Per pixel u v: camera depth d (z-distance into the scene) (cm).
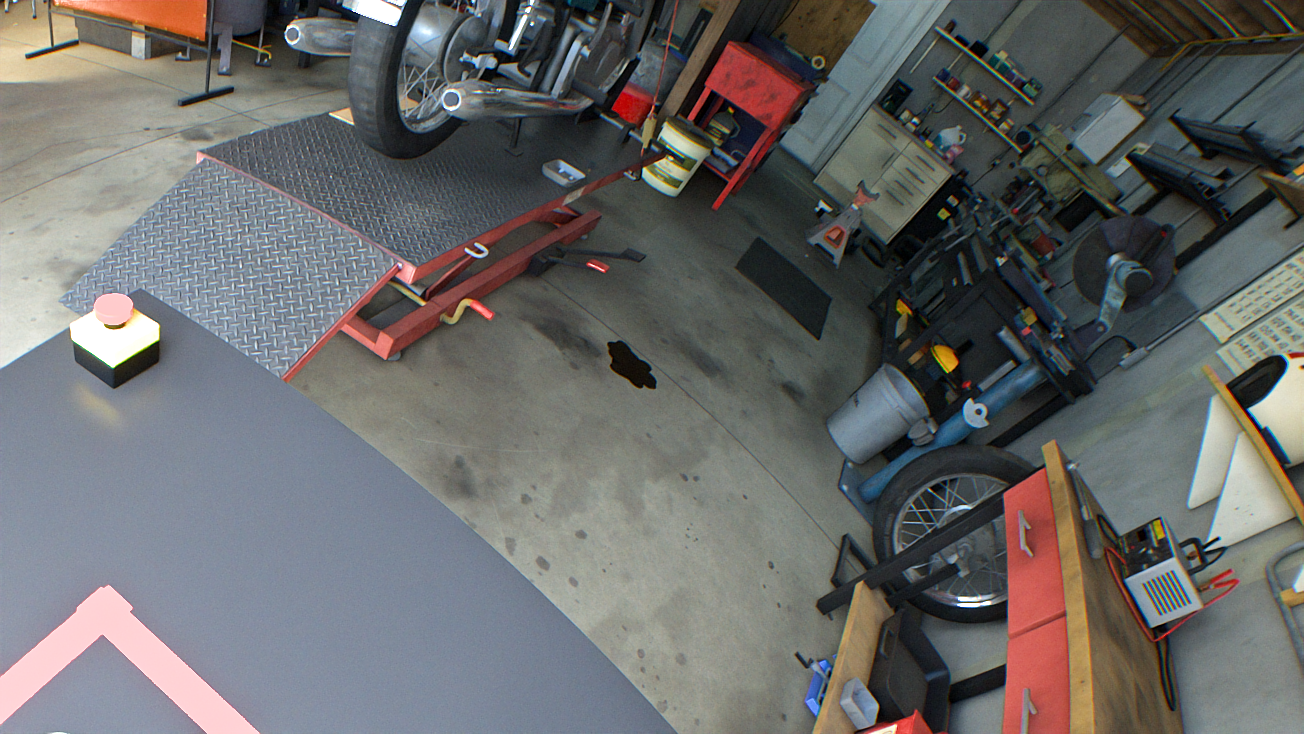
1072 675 47.7
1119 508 73.6
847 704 114.9
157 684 52.5
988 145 174.4
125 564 55.7
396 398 159.7
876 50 195.1
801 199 273.4
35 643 53.3
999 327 106.4
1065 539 56.5
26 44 243.7
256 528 57.3
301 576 56.0
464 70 96.2
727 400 174.8
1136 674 46.1
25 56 234.0
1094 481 85.1
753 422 172.8
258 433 60.7
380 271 112.6
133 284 127.4
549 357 170.8
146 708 51.9
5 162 195.0
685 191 235.3
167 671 52.9
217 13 200.5
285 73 234.5
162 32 225.1
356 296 114.3
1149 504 63.1
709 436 167.2
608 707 53.7
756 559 152.7
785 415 177.1
